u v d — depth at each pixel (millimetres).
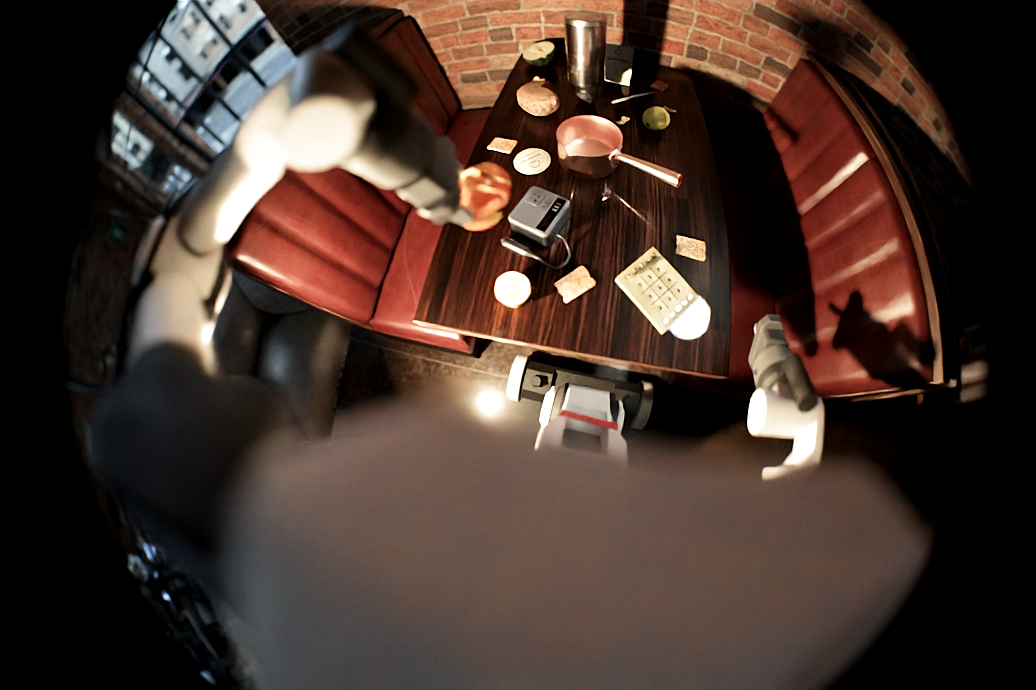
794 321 669
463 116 1235
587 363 1319
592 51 542
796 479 53
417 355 1443
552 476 60
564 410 564
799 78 464
